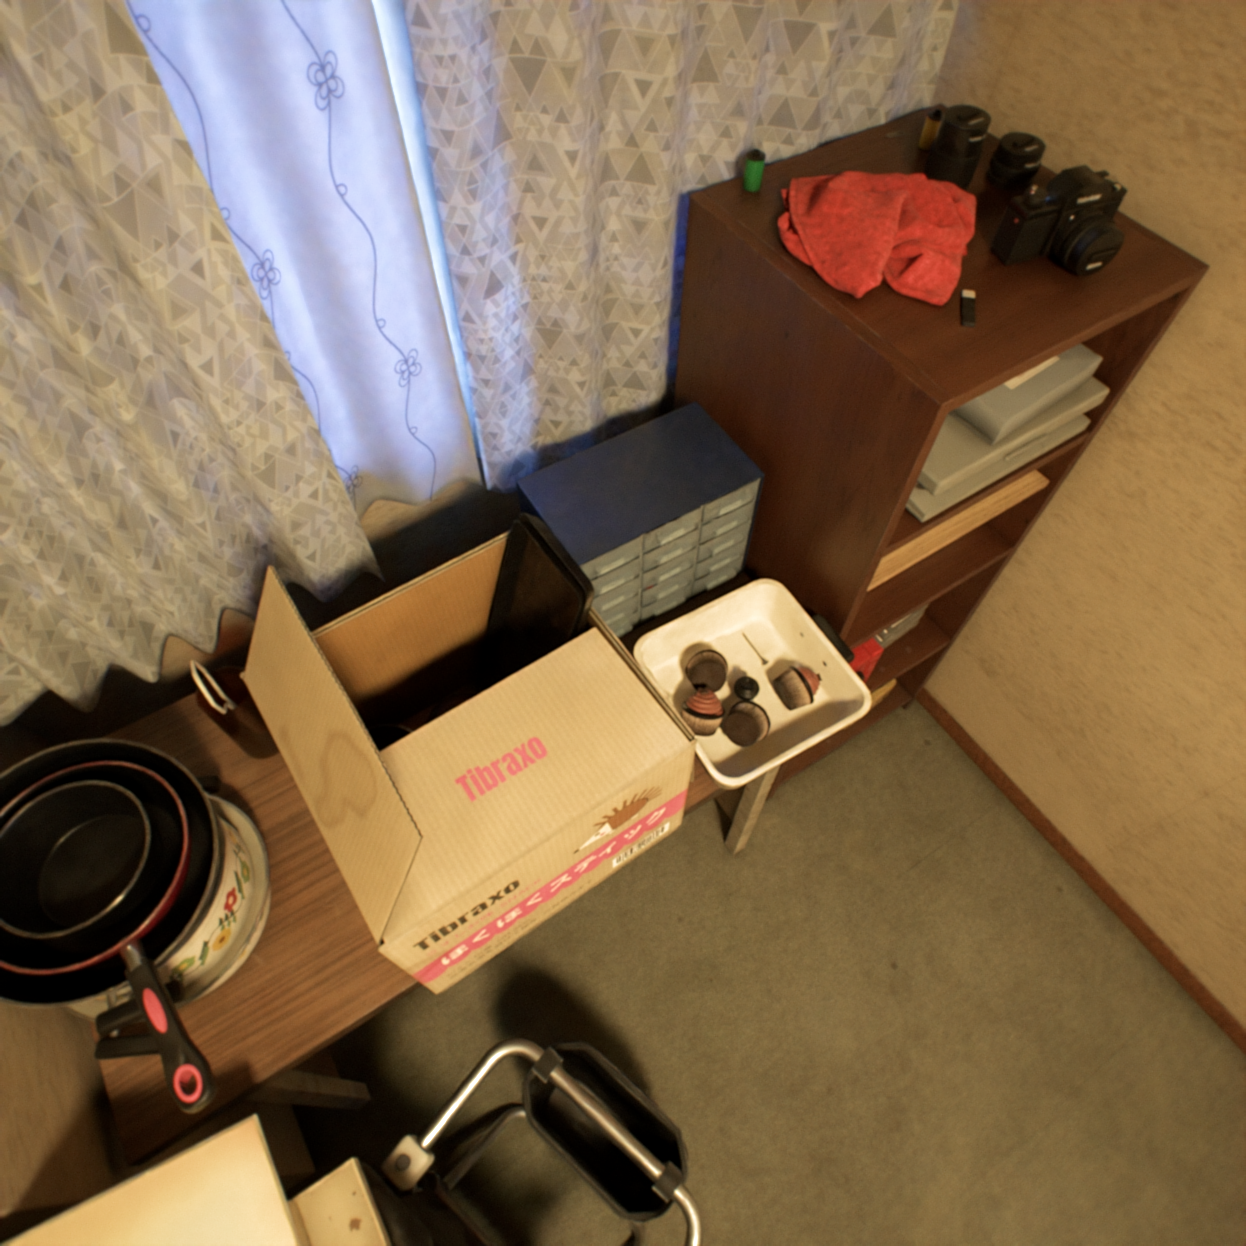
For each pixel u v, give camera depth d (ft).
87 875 2.998
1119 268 3.282
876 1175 5.005
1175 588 4.231
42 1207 2.633
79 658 3.743
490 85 2.891
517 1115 5.071
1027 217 3.099
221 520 3.549
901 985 5.585
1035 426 3.660
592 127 3.159
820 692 4.117
